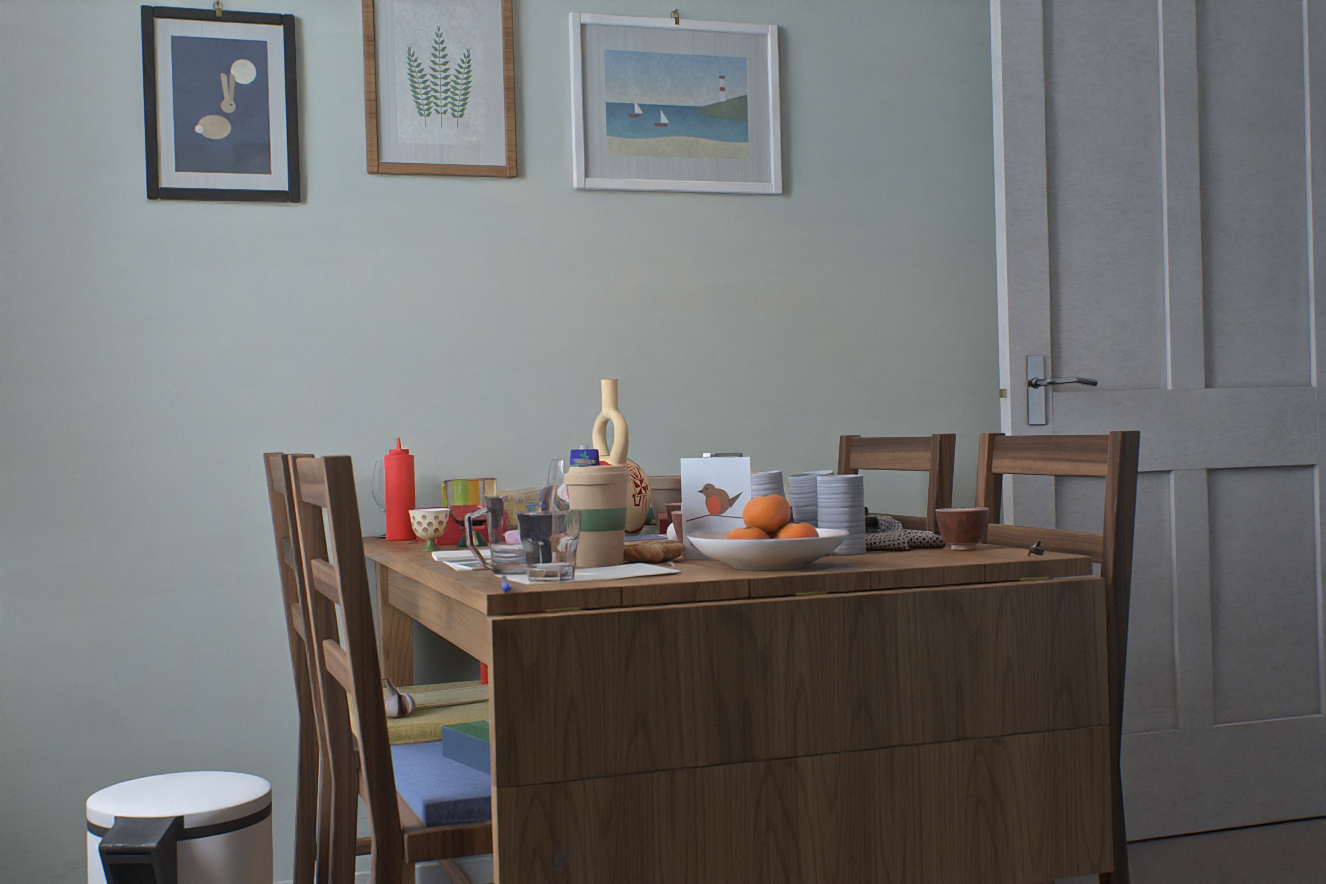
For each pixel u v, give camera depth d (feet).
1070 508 10.897
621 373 10.337
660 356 10.427
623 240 10.344
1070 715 6.711
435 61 9.905
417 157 9.868
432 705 8.533
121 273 9.309
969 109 11.206
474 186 10.015
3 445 9.094
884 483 10.973
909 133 11.046
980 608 6.568
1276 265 11.482
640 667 6.071
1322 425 11.559
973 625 6.557
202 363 9.460
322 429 9.694
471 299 10.006
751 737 6.224
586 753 5.998
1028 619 6.644
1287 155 11.517
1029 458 8.199
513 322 10.096
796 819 6.287
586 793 5.998
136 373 9.335
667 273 10.445
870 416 10.939
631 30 10.338
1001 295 10.756
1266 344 11.451
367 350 9.787
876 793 6.405
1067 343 10.894
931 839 6.488
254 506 9.558
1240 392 11.319
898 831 6.438
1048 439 8.038
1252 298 11.411
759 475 7.912
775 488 7.932
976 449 11.217
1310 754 11.513
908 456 9.490
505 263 10.080
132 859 6.725
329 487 6.161
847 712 6.363
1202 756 11.200
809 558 6.590
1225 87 11.337
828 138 10.839
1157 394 11.084
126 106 9.322
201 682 9.452
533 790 5.929
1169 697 11.163
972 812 6.552
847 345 10.882
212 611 9.475
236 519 9.522
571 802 5.978
